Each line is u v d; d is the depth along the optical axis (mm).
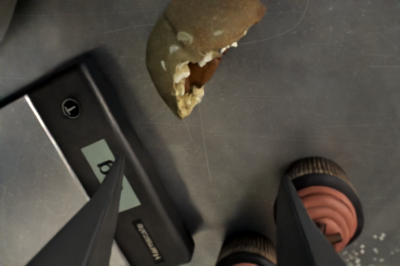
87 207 162
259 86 329
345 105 319
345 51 305
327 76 314
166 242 367
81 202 364
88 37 346
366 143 326
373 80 308
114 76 353
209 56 307
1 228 396
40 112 347
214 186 370
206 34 292
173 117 355
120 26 336
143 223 364
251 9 291
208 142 356
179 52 302
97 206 163
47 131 346
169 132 361
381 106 314
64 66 347
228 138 351
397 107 311
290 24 307
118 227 373
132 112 362
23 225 389
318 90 320
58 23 347
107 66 351
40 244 393
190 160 366
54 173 359
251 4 293
